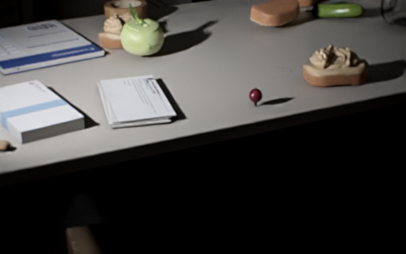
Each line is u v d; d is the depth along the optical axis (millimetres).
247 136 1293
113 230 1878
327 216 2042
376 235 1927
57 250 2393
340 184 2605
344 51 1452
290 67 1540
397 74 1487
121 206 2645
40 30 1793
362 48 1646
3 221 2567
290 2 1808
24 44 1691
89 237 1850
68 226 2528
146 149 1220
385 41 1689
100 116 1324
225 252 1774
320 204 2624
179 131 1255
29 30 1795
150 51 1590
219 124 1278
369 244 1907
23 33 1773
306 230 2468
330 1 2033
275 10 1775
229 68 1544
